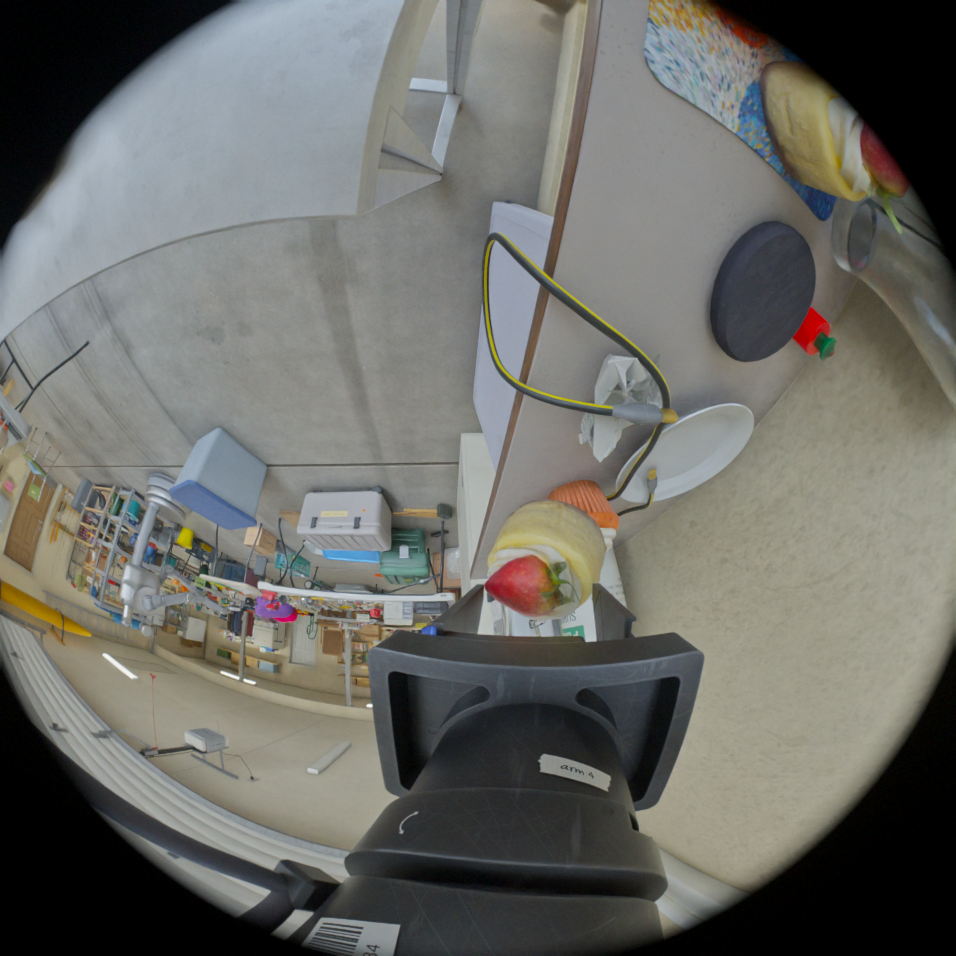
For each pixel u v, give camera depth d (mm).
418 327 1095
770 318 102
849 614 74
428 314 1052
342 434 1579
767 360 145
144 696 1199
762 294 91
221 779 725
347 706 3855
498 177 634
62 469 1290
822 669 79
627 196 79
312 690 5507
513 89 367
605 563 425
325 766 1670
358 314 1010
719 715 181
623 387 141
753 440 222
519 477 256
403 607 2118
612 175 72
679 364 156
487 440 1237
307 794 1065
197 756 822
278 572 4429
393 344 1148
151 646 3102
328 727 3012
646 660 56
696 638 272
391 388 1346
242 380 1157
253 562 3950
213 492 1247
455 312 1055
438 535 2851
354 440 1632
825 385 123
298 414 1409
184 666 3290
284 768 1382
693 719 220
